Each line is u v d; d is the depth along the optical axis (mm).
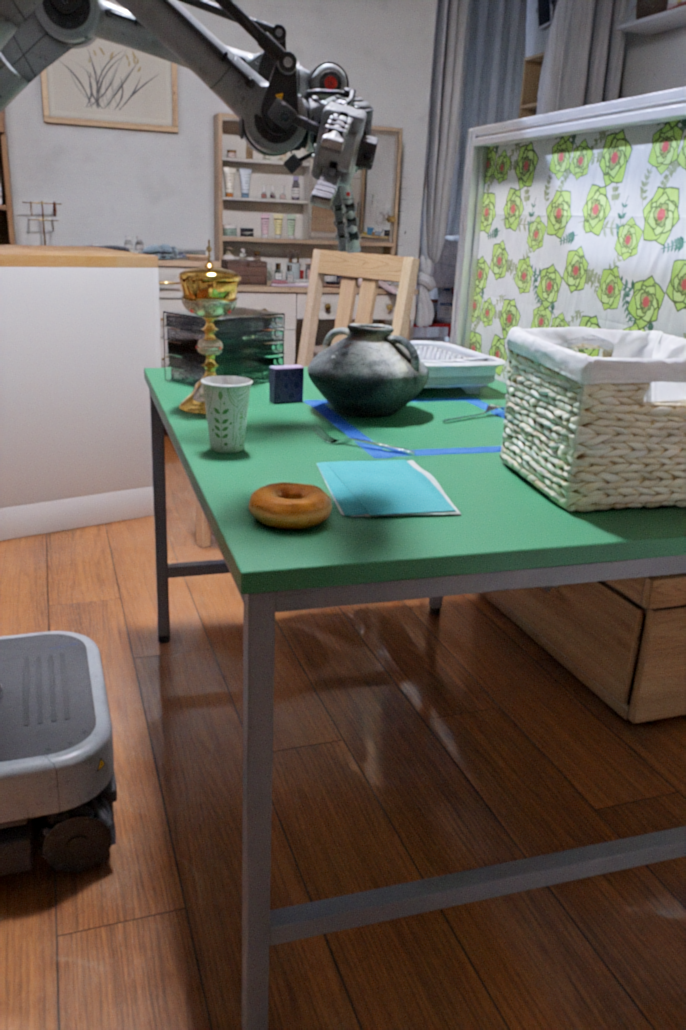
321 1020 1183
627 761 1794
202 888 1405
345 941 1314
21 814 1331
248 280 4063
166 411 1563
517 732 1878
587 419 1059
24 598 2410
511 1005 1219
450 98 4540
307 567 897
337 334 1624
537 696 2027
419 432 1493
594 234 1627
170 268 3851
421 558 936
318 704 1952
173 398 1674
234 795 1633
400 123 4412
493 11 5676
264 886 1039
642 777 1743
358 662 2145
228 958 1275
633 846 1236
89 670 1589
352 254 2721
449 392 1859
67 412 2810
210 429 1305
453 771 1735
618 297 1568
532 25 5796
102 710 1467
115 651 2144
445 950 1306
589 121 1556
